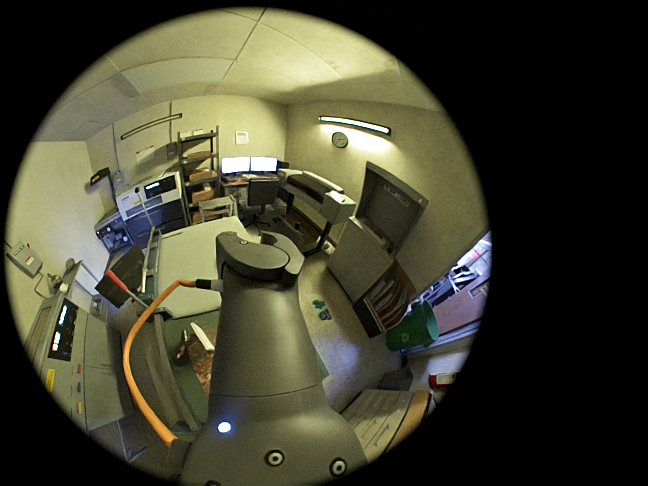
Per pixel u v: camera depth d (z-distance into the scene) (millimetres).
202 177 1858
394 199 709
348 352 873
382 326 730
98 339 398
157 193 1466
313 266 1840
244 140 2016
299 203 2744
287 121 1793
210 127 1582
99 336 435
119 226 1993
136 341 889
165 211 1742
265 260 103
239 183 2060
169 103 796
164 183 1423
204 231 883
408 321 472
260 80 572
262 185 1621
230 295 91
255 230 2371
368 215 1234
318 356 338
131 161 1289
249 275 99
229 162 2067
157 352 337
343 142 1052
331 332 1131
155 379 233
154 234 783
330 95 506
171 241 812
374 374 455
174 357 323
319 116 1030
